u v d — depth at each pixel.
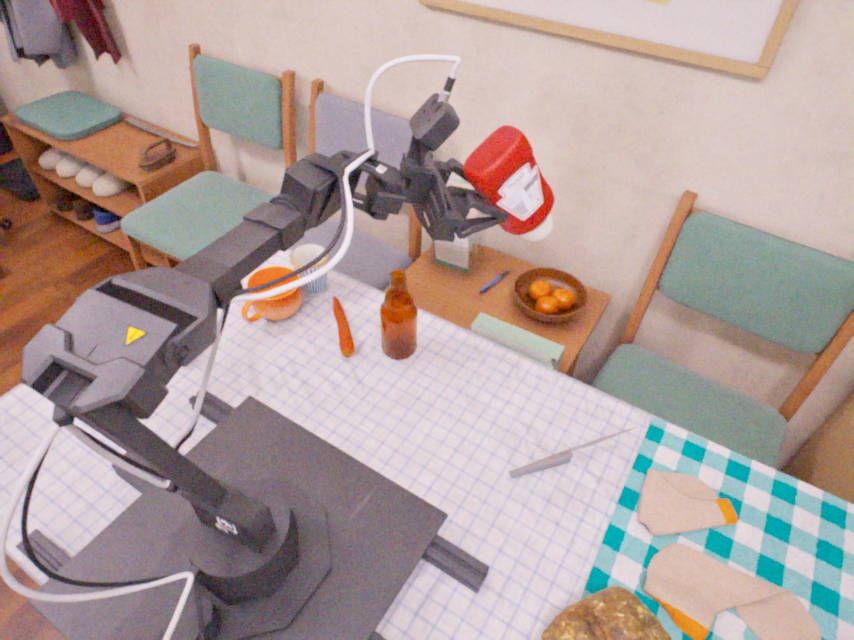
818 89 1.049
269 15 1.657
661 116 1.228
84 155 2.103
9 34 2.186
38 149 2.454
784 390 1.456
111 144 2.167
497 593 0.751
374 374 1.013
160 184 2.060
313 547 0.743
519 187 0.695
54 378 0.407
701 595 0.746
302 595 0.700
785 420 1.344
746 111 1.134
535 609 0.738
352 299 1.153
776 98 1.093
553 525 0.820
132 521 0.771
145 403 0.401
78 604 0.694
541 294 1.462
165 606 0.645
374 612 0.696
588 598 0.696
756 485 0.871
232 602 0.685
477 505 0.839
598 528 0.818
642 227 1.405
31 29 2.106
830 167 1.112
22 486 0.436
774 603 0.744
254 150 2.065
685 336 1.524
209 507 0.593
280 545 0.670
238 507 0.602
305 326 1.095
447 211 0.624
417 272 1.575
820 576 0.774
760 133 1.143
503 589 0.754
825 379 1.377
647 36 1.142
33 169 2.434
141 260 1.966
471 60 1.393
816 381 1.263
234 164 2.183
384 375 1.012
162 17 1.915
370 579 0.724
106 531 0.760
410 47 1.464
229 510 0.595
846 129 1.062
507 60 1.343
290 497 0.792
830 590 0.761
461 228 0.680
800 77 1.054
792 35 1.024
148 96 2.229
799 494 0.862
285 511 0.700
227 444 0.861
